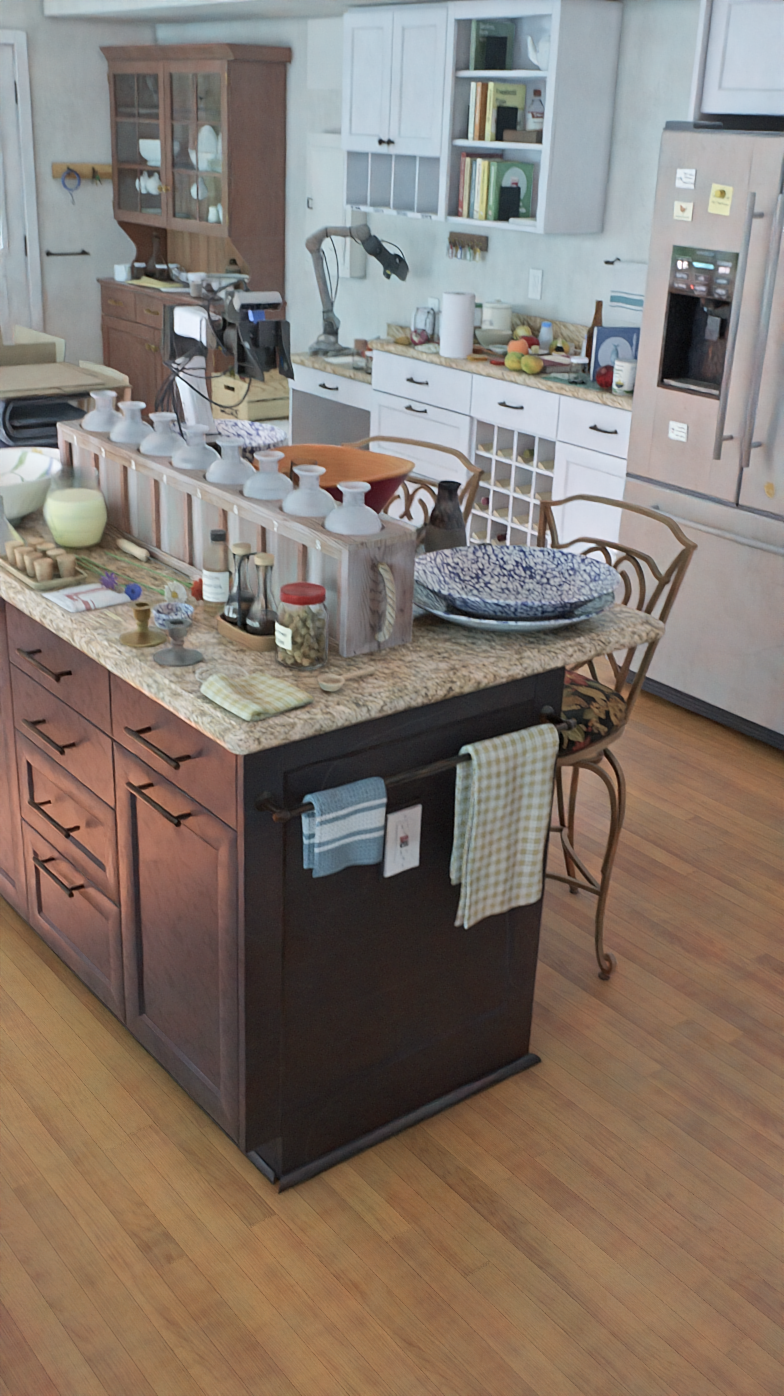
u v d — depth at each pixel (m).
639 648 4.483
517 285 5.714
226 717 2.021
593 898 3.345
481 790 2.264
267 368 2.653
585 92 5.001
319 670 2.207
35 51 7.129
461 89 5.382
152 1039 2.540
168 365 2.954
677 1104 2.648
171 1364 2.053
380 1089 2.493
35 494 2.820
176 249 7.773
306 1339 2.104
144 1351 2.072
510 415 5.003
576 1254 2.285
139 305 7.397
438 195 5.719
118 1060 2.705
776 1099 2.673
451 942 2.490
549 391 4.829
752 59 3.901
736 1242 2.323
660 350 4.143
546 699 2.414
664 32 4.862
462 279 5.972
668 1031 2.862
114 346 7.727
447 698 2.257
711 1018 2.910
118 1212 2.332
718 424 3.954
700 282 3.972
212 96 7.159
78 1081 2.642
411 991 2.466
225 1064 2.310
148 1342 2.088
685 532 4.223
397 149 5.642
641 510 2.962
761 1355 2.109
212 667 2.201
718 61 3.984
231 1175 2.424
